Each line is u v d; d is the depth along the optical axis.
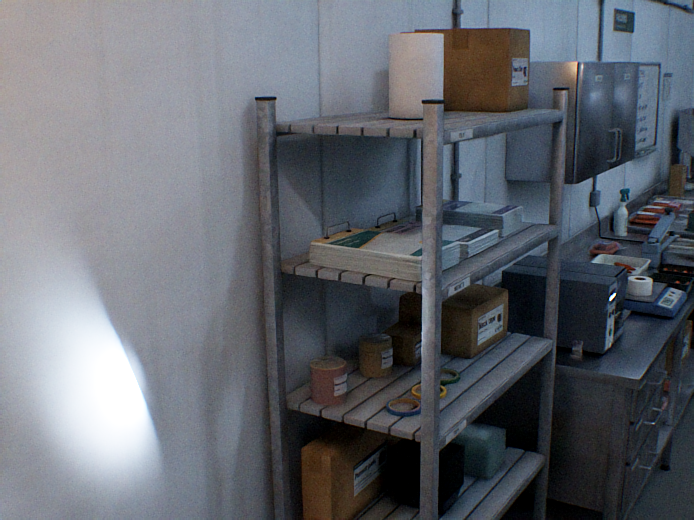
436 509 1.988
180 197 1.835
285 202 2.177
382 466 2.488
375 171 2.560
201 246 1.915
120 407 1.751
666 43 6.022
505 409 3.043
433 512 1.975
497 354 2.507
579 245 4.427
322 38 2.228
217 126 1.911
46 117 1.498
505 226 2.378
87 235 1.619
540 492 2.785
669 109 6.367
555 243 2.562
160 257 1.804
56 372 1.591
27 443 1.547
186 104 1.813
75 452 1.655
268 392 2.215
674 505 3.532
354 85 2.395
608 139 3.674
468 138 1.885
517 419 3.026
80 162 1.581
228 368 2.055
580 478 2.942
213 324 1.986
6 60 1.407
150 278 1.785
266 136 1.978
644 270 3.944
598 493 2.917
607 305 2.804
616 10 4.707
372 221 2.581
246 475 2.172
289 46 2.107
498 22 3.247
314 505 2.276
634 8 5.088
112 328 1.706
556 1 3.810
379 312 2.692
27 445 1.548
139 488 1.828
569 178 3.344
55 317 1.574
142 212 1.740
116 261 1.694
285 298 2.230
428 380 1.889
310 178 2.262
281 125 1.992
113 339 1.712
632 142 4.078
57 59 1.501
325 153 2.310
